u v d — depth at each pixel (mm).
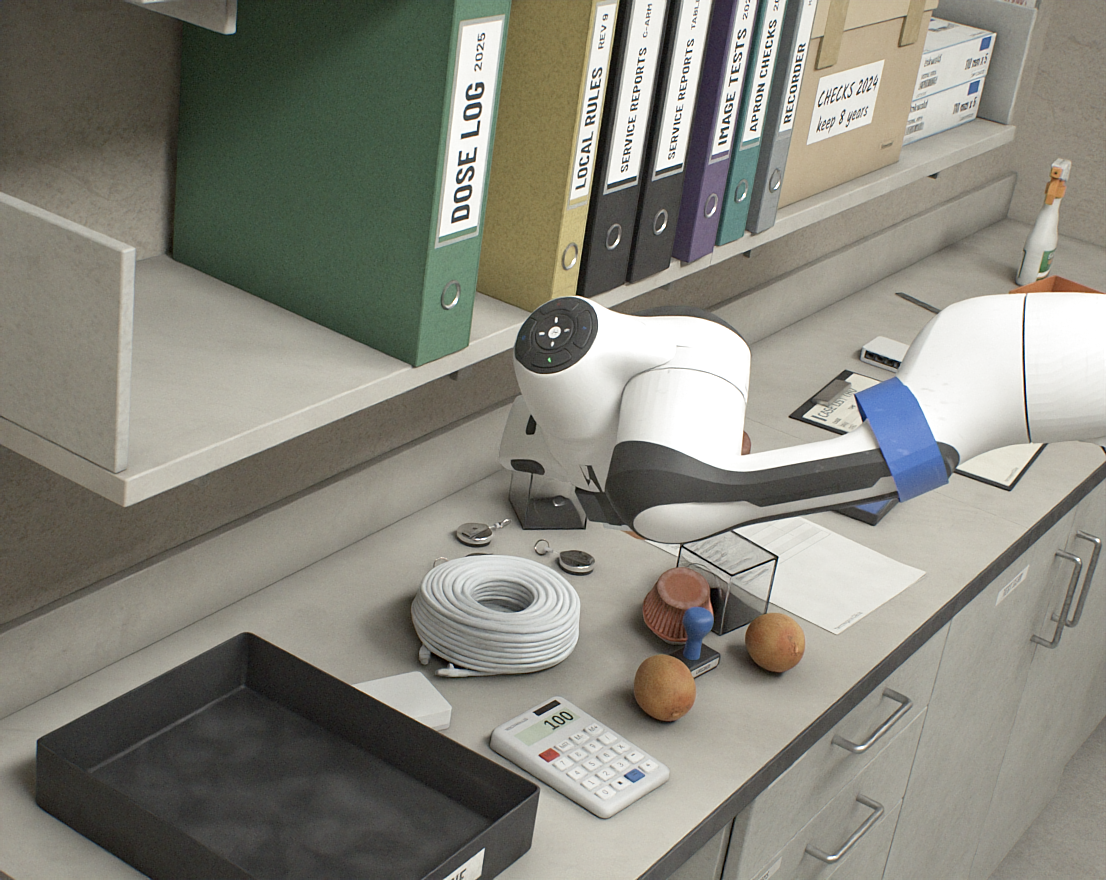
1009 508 2320
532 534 2073
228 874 1392
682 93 1646
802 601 2018
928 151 2299
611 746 1686
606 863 1554
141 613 1727
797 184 1996
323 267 1477
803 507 1330
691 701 1742
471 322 1490
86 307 1179
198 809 1535
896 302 2982
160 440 1268
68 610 1638
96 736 1552
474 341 1515
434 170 1377
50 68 1418
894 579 2097
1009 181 3465
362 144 1414
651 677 1740
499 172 1567
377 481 1990
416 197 1396
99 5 1437
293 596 1876
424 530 2045
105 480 1221
